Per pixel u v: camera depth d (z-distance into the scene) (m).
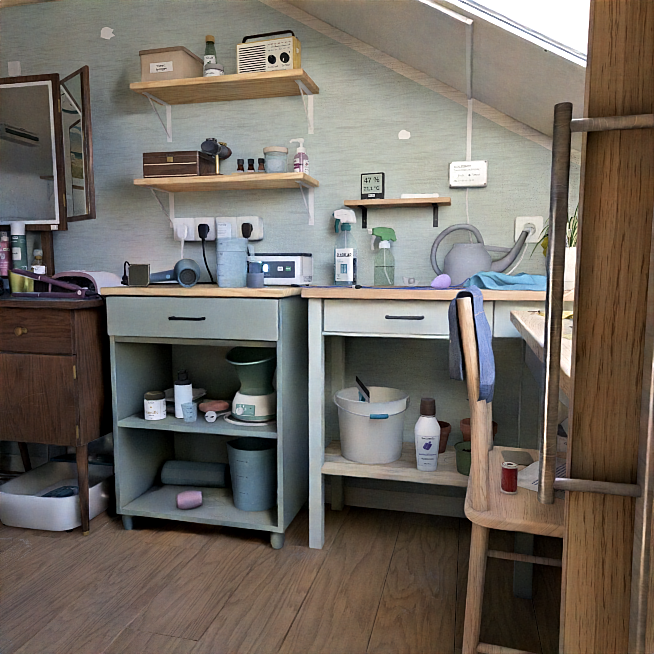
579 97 1.348
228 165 2.043
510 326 1.546
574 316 0.433
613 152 0.405
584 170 0.411
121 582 1.563
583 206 0.413
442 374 1.931
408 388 1.965
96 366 1.851
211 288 1.673
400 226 1.914
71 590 1.526
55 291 1.972
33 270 1.991
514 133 1.797
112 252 2.196
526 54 1.275
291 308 1.734
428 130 1.860
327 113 1.936
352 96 1.909
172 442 2.163
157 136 2.099
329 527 1.887
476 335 0.974
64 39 2.151
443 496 1.970
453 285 1.763
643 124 0.385
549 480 0.422
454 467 1.718
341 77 1.912
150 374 2.000
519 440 1.443
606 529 0.433
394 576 1.590
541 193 1.796
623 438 0.423
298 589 1.526
